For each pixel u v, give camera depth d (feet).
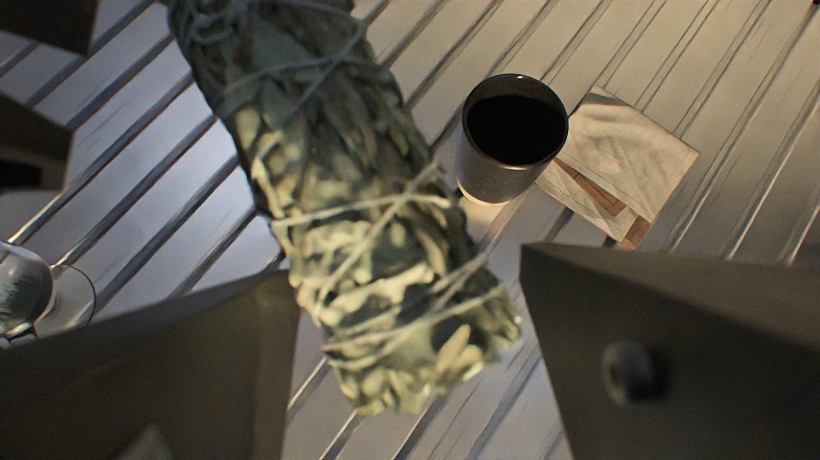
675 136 1.641
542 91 1.311
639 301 0.183
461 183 1.485
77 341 0.188
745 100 1.726
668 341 0.165
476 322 0.328
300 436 1.348
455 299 0.327
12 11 0.278
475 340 0.318
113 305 1.420
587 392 0.256
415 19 1.750
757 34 1.808
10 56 1.625
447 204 0.351
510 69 1.713
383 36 1.724
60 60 1.630
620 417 0.214
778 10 1.843
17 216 1.478
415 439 1.398
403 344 0.318
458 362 0.315
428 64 1.701
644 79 1.729
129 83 1.620
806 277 0.168
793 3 1.855
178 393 0.193
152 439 0.170
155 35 1.676
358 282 0.331
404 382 0.326
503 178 1.291
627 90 1.713
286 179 0.339
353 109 0.340
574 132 1.634
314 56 0.338
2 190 0.264
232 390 0.245
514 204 1.615
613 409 0.222
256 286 0.296
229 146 1.577
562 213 1.614
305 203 0.330
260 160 0.344
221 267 1.466
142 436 0.167
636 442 0.200
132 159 1.547
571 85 1.707
